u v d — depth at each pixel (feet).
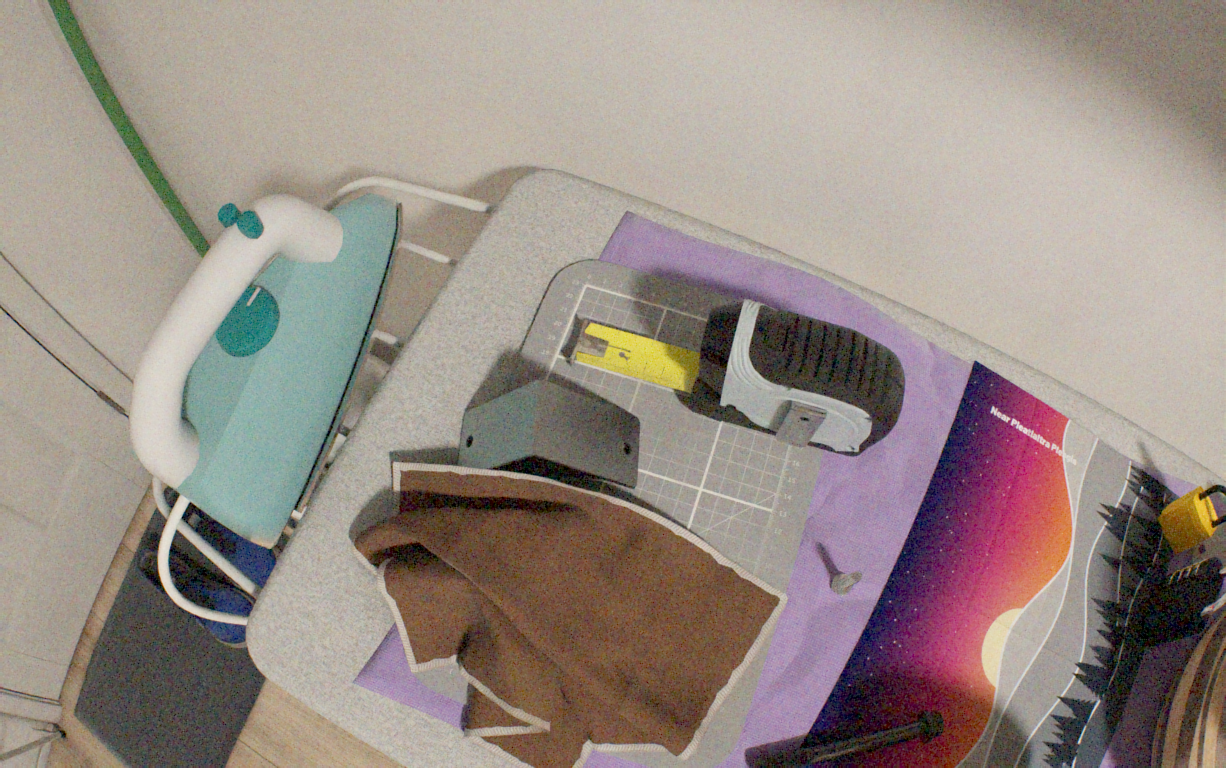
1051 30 0.821
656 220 1.539
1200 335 1.102
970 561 1.221
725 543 1.246
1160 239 1.003
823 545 1.249
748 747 1.105
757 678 1.147
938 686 1.128
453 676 1.155
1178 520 1.150
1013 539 1.234
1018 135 1.037
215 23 1.736
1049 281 1.279
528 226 1.537
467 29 1.438
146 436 1.029
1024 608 1.175
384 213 1.493
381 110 1.846
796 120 1.288
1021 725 1.078
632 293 1.452
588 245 1.514
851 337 1.129
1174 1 0.600
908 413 1.349
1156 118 0.811
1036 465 1.294
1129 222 1.026
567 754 1.098
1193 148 0.796
